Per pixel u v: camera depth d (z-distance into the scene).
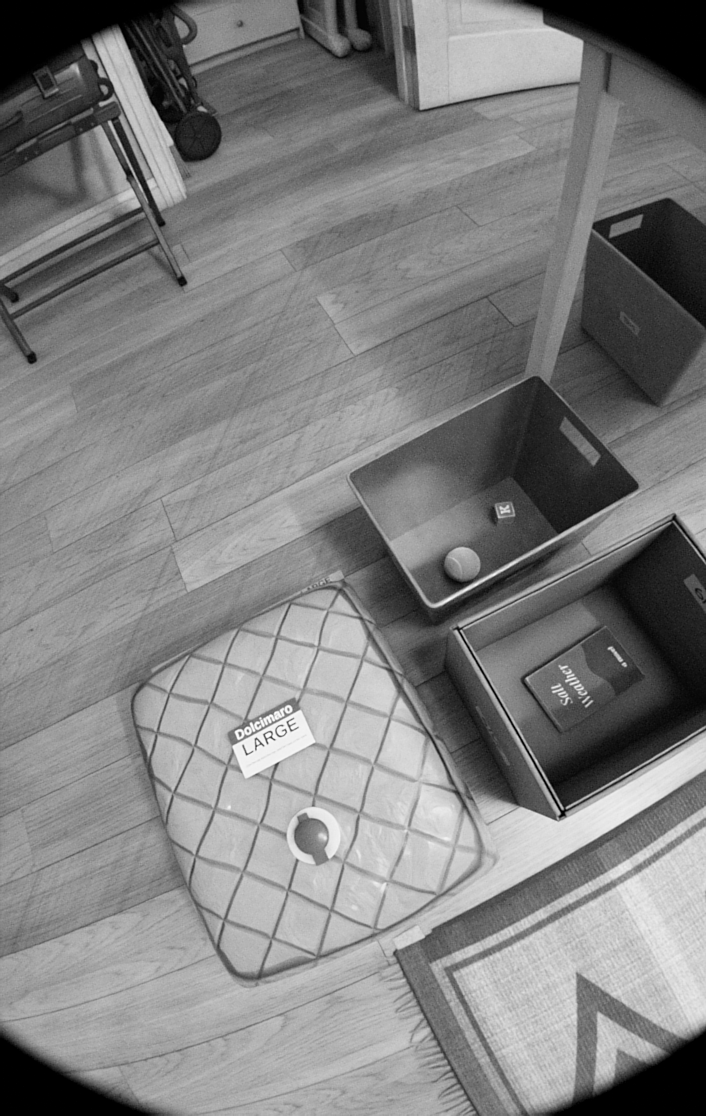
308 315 1.313
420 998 0.727
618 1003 0.679
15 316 1.348
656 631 0.860
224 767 0.712
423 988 0.733
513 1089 0.650
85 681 1.015
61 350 1.416
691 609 0.725
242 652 0.773
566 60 1.544
